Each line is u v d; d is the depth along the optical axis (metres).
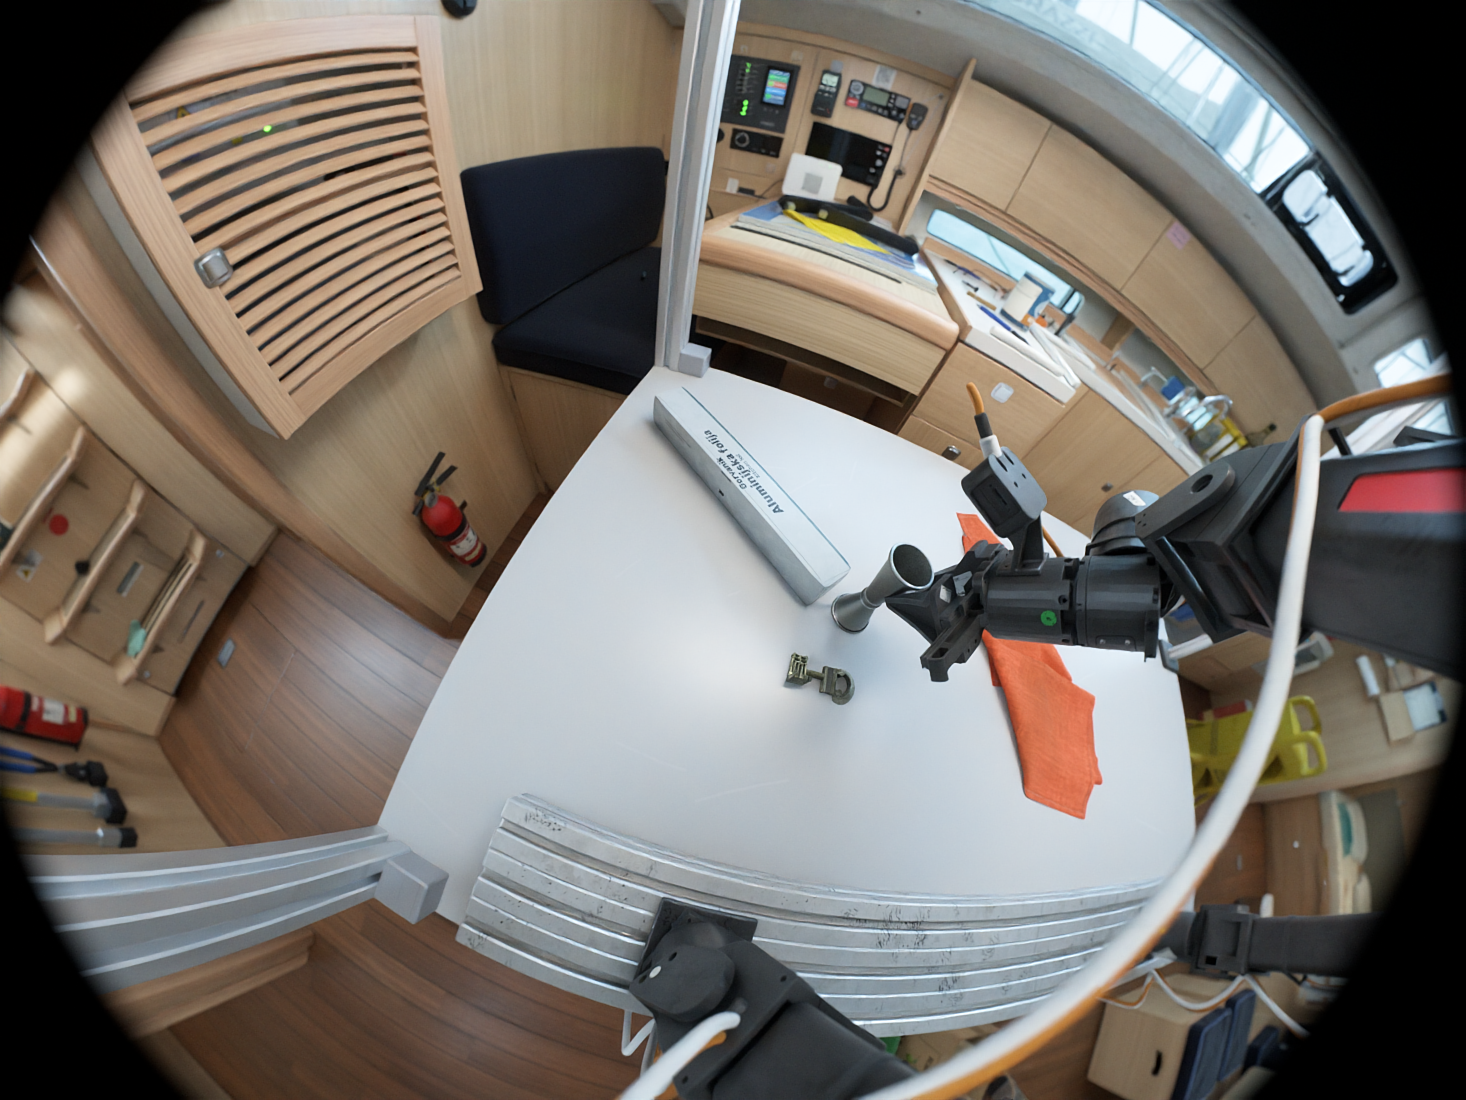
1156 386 0.893
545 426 0.933
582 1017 0.511
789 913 0.201
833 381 0.894
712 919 0.184
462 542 0.790
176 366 0.158
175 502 0.553
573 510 0.378
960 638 0.196
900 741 0.309
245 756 0.582
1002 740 0.320
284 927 0.075
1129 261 0.564
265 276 0.179
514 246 0.553
